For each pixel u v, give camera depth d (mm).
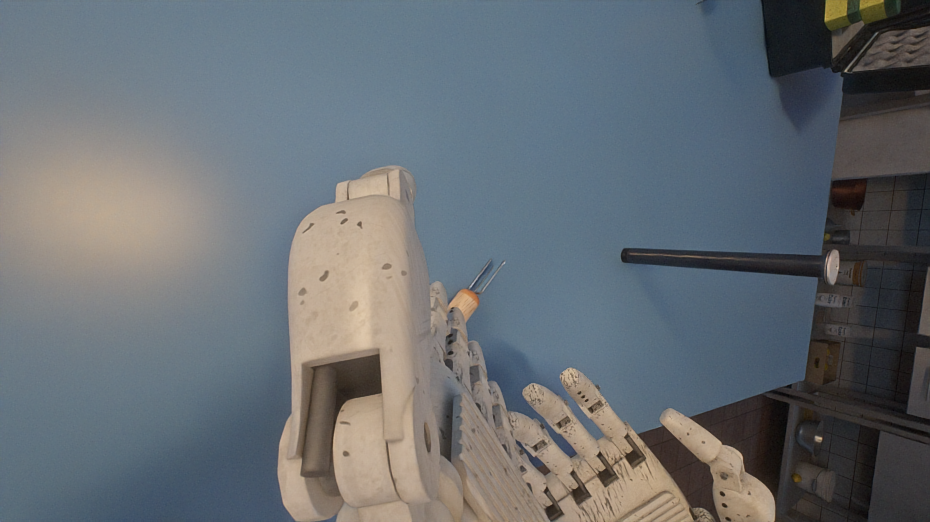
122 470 164
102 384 158
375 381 57
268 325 192
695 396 485
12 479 145
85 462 157
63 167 146
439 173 242
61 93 144
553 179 302
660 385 430
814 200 707
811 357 2771
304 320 52
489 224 269
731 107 475
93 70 149
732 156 488
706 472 2420
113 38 151
